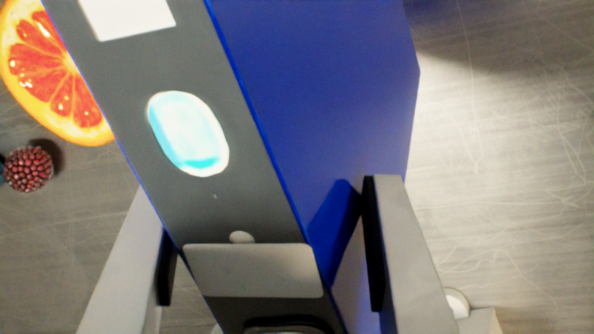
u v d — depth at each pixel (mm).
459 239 323
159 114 131
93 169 372
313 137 152
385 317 149
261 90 130
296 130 144
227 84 124
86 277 408
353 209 171
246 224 143
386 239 155
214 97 126
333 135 164
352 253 166
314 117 154
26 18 336
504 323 334
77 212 388
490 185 306
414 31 288
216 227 145
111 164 366
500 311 332
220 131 130
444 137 304
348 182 170
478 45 282
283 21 144
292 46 147
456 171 309
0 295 440
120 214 379
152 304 143
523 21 273
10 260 423
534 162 296
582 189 294
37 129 372
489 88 288
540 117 287
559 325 326
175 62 123
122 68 126
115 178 370
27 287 428
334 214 158
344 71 177
